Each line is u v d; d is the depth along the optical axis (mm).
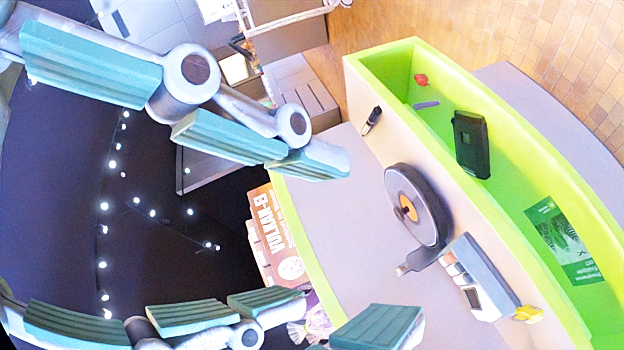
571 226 275
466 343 283
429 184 349
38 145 1134
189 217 5231
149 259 2936
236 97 59
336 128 609
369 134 520
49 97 1437
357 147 568
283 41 2472
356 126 589
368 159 544
